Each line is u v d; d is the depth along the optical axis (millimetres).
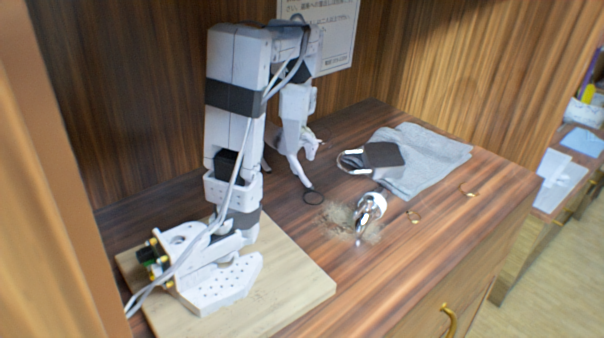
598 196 2165
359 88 850
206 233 404
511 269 1445
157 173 596
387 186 626
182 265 383
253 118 366
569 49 590
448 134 779
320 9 668
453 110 762
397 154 638
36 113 118
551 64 614
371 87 879
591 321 1526
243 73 362
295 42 423
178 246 388
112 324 178
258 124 385
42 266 122
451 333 546
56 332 137
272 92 373
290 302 432
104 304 170
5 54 107
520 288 1632
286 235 512
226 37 355
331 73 765
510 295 1601
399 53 804
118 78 493
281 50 393
